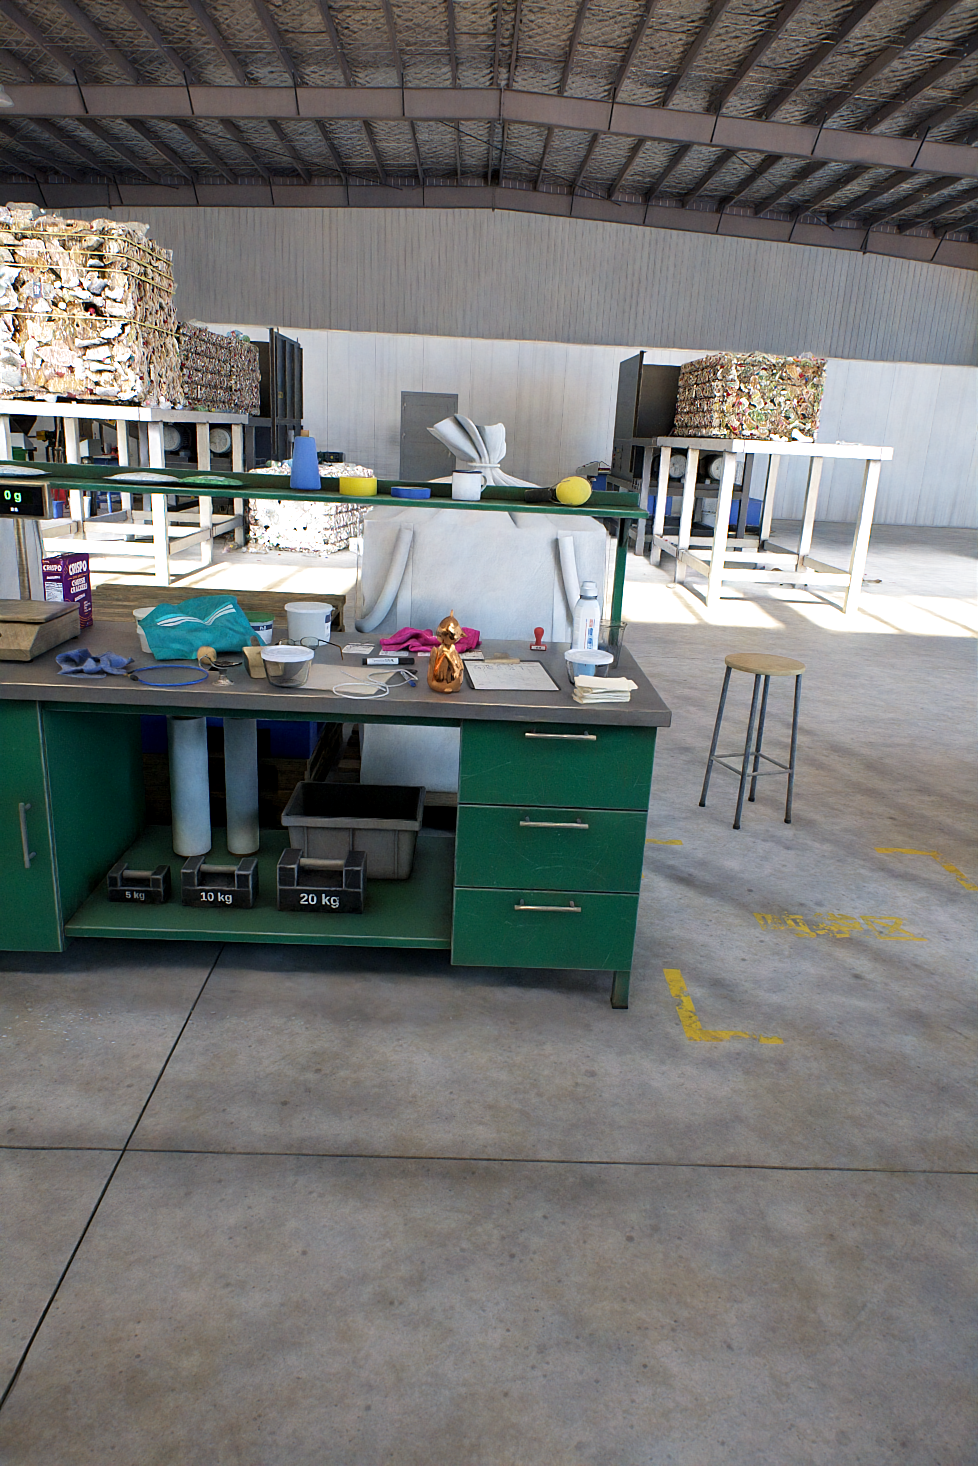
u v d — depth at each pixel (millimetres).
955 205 28341
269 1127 2100
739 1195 1980
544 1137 2114
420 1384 1555
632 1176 2016
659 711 2296
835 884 3418
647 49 20090
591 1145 2097
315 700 2270
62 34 20113
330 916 2619
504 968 2770
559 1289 1740
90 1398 1506
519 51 20909
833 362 19484
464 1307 1695
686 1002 2649
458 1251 1809
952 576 12288
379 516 3461
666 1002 2646
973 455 20088
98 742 2687
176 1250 1779
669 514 18199
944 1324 1712
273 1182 1949
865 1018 2621
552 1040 2453
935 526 20509
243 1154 2028
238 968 2699
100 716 2694
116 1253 1766
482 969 2759
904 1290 1777
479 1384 1560
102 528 9965
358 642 2848
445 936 2547
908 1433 1519
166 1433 1460
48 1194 1891
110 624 2911
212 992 2581
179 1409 1496
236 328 19066
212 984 2617
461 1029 2478
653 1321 1687
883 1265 1829
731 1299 1739
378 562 3460
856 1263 1830
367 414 19599
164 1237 1806
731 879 3413
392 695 2307
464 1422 1499
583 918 2501
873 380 19604
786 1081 2343
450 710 2284
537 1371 1586
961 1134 2193
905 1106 2277
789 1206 1959
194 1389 1528
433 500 2688
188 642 2567
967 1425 1536
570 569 3440
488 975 2730
